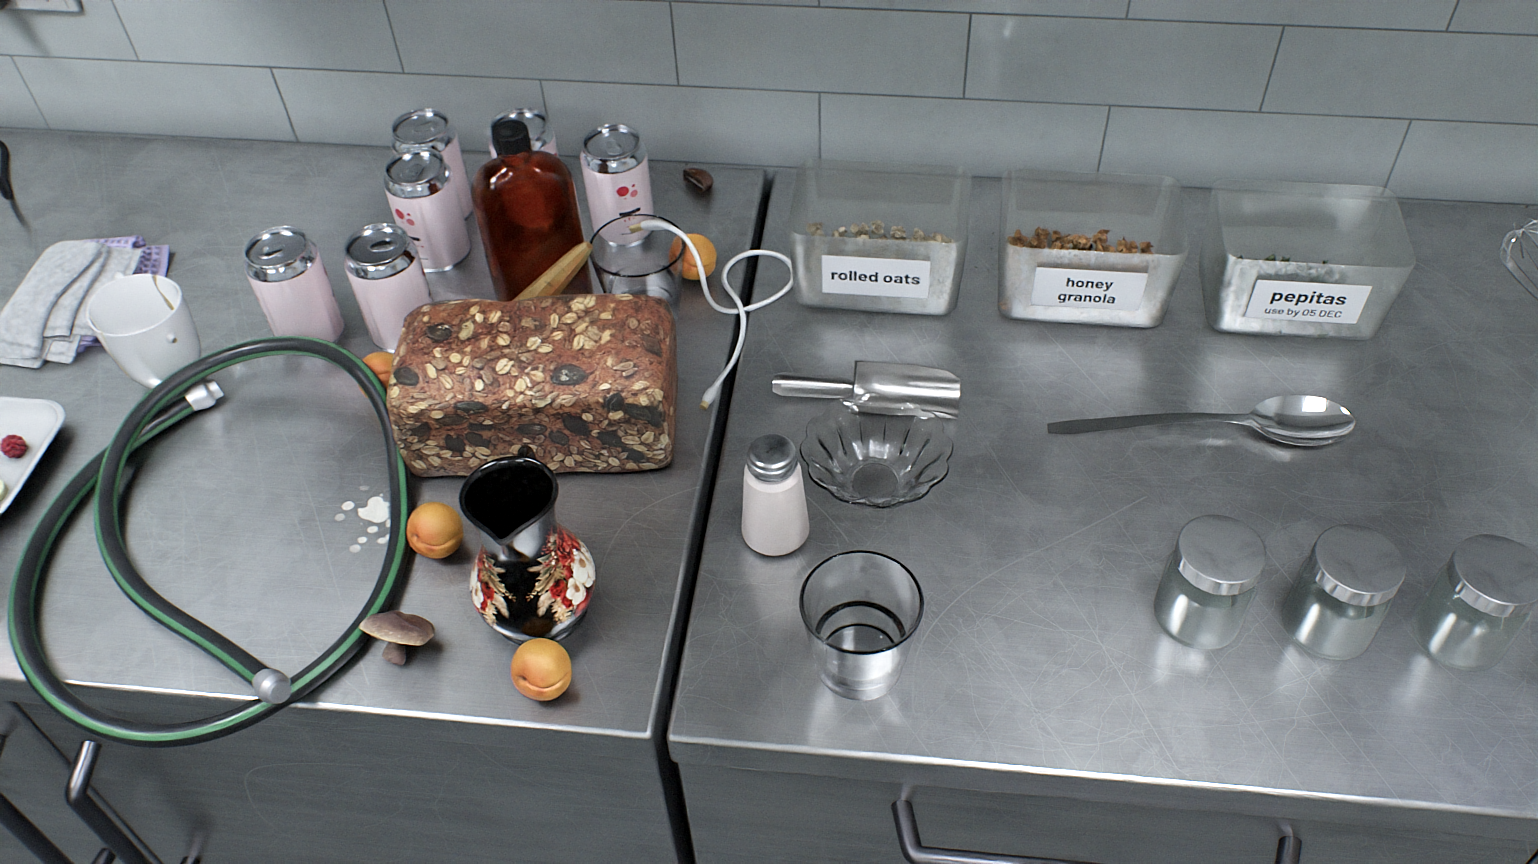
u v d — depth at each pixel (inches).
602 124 56.56
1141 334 49.62
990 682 39.66
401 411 42.91
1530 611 40.89
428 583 42.64
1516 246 52.50
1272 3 48.95
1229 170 54.67
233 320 51.34
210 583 42.85
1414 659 39.84
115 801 47.58
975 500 44.41
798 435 46.59
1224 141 53.65
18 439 46.16
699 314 50.95
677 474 45.50
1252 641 40.41
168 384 46.86
